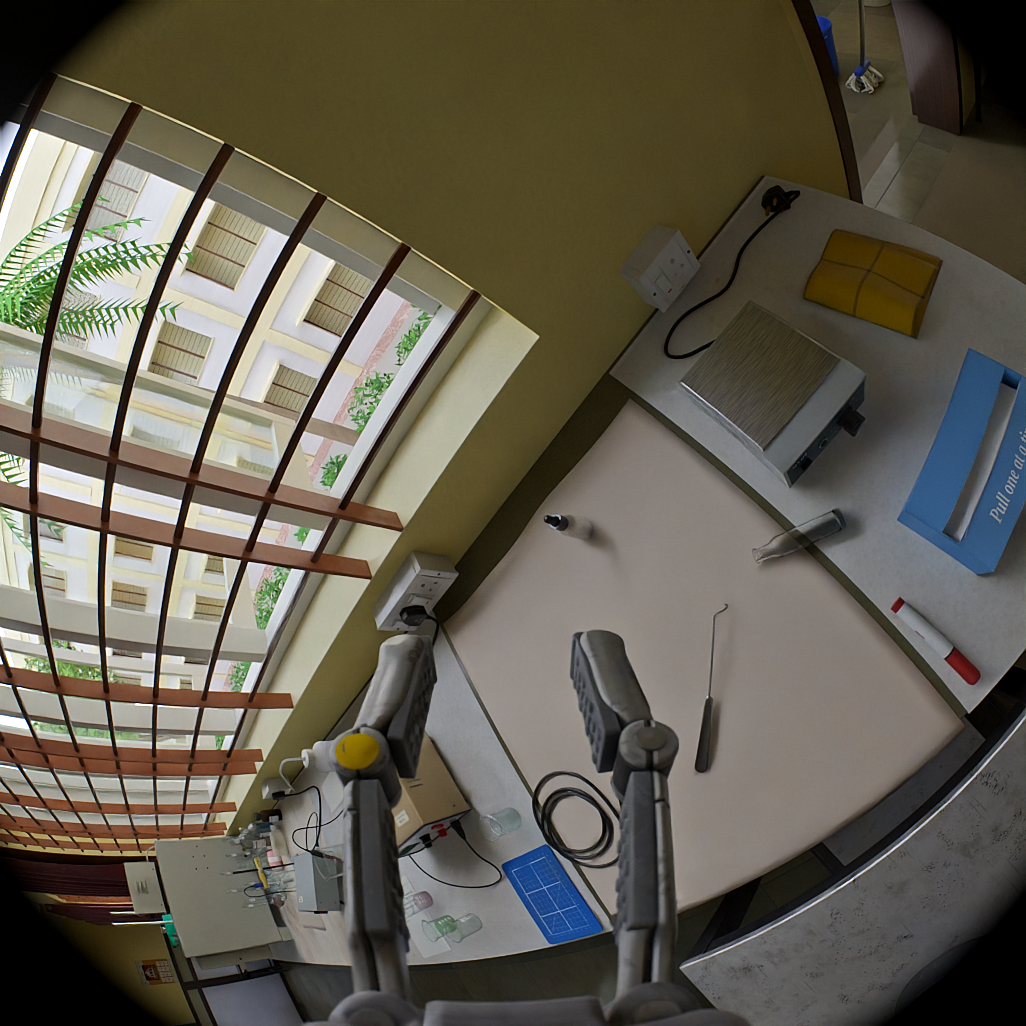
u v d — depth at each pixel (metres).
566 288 0.545
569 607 0.631
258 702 0.820
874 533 0.378
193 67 0.175
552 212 0.459
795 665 0.406
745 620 0.460
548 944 0.475
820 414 0.385
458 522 0.748
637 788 0.063
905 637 0.329
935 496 0.297
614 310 0.609
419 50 0.263
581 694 0.096
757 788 0.389
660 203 0.512
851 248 0.425
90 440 0.346
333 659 0.828
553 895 0.500
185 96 0.191
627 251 0.547
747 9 0.305
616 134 0.413
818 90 0.442
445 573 0.746
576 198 0.458
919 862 0.218
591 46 0.316
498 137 0.366
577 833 0.518
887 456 0.381
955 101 0.565
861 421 0.369
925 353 0.356
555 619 0.642
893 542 0.361
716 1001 0.275
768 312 0.442
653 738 0.073
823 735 0.361
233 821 1.240
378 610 0.766
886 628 0.347
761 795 0.383
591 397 0.692
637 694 0.087
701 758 0.440
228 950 0.843
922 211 0.839
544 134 0.383
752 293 0.531
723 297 0.562
